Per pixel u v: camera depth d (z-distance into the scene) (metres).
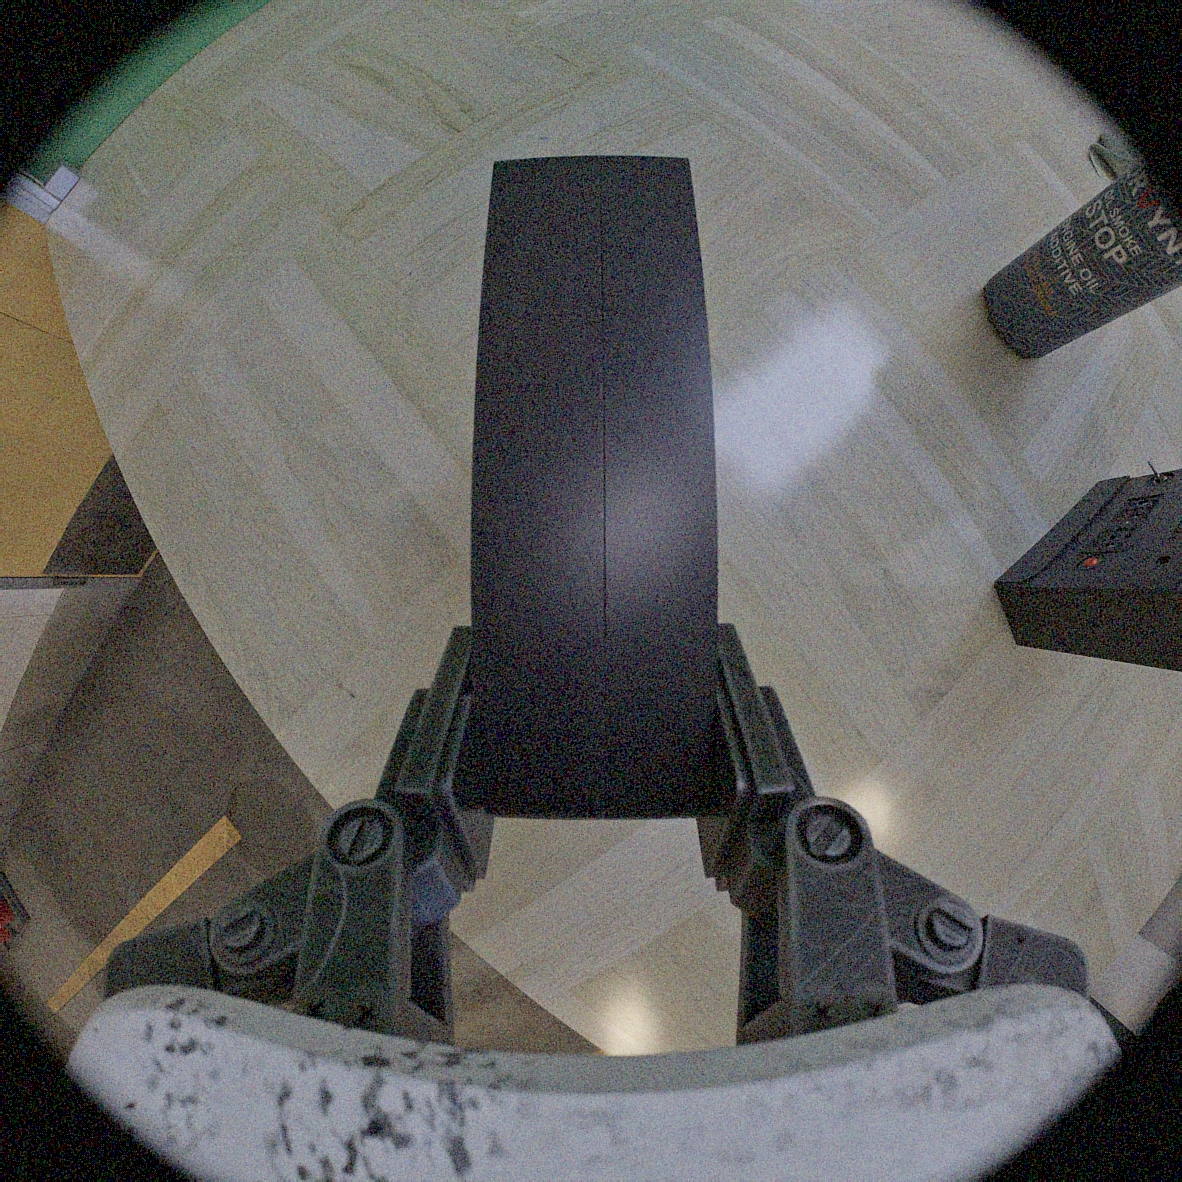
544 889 0.214
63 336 0.421
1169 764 0.200
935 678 0.206
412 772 0.061
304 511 0.213
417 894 0.058
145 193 0.214
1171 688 0.199
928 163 0.197
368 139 0.208
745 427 0.206
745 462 0.207
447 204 0.208
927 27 0.190
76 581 0.779
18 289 0.308
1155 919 0.930
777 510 0.207
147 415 0.216
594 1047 0.999
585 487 0.073
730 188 0.203
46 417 0.485
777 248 0.203
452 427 0.210
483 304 0.073
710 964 0.212
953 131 0.195
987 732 0.205
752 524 0.207
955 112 0.194
